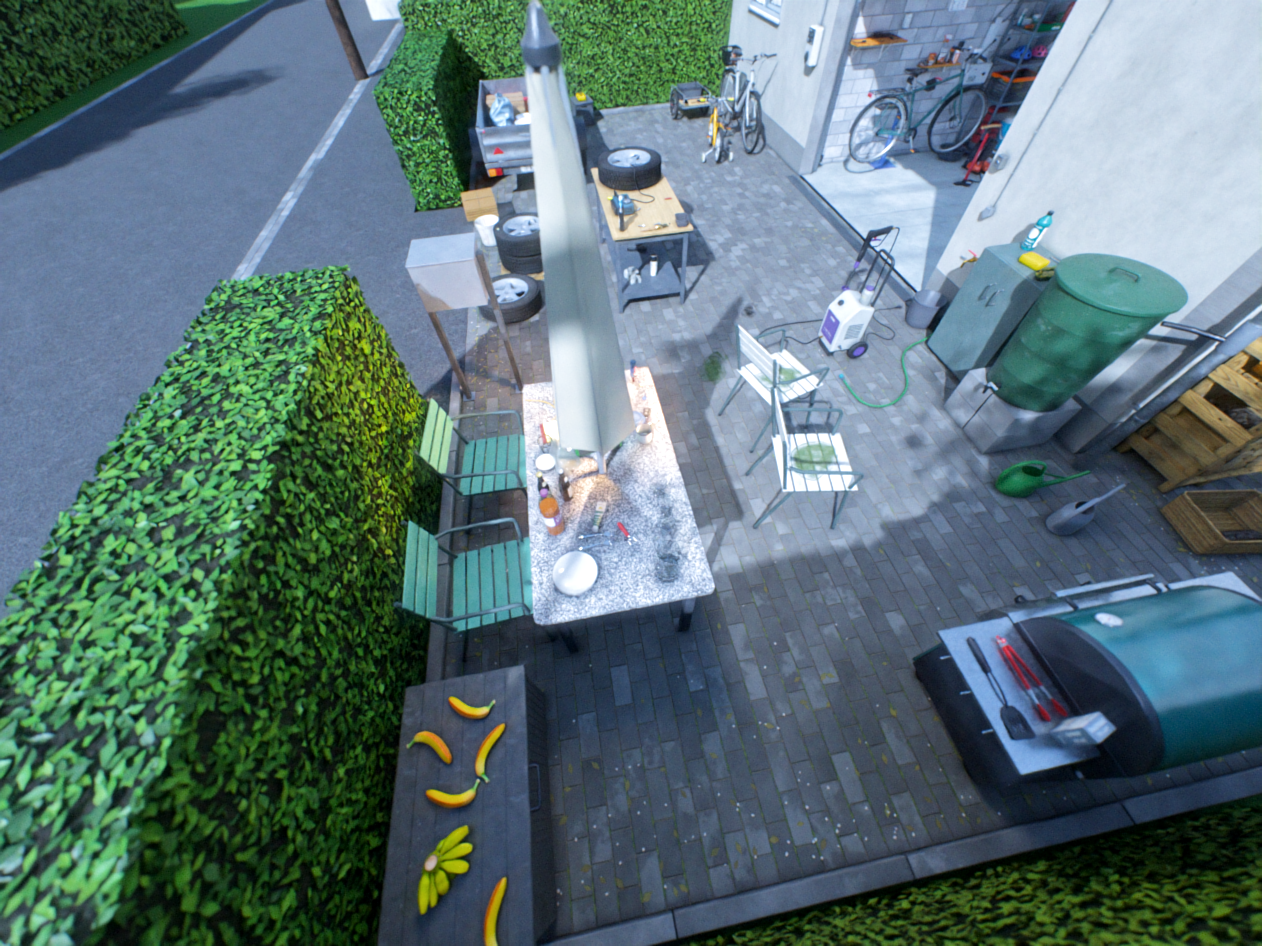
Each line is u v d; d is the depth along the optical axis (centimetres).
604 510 224.2
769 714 234.3
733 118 693.5
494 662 254.6
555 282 144.3
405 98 511.0
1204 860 151.5
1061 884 157.8
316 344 200.6
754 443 332.0
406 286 491.1
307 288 230.8
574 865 201.7
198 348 204.0
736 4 720.0
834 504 308.0
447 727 186.6
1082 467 313.6
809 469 271.9
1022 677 158.4
